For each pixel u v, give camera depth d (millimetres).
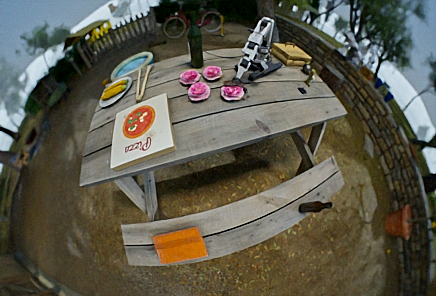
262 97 508
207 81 551
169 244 461
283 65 662
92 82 2063
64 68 2004
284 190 626
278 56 676
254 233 536
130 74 634
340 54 1280
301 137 819
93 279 492
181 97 505
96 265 598
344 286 423
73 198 895
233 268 757
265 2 1174
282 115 467
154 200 681
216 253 495
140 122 409
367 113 1264
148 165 377
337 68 1647
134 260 440
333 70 1400
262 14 1415
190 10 2871
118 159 346
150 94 524
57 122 1551
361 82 1196
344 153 1191
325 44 1612
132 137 382
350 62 1299
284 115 468
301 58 614
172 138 386
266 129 436
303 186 629
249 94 513
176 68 615
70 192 919
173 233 496
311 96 539
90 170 358
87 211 864
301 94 537
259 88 535
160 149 363
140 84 568
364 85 1151
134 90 549
